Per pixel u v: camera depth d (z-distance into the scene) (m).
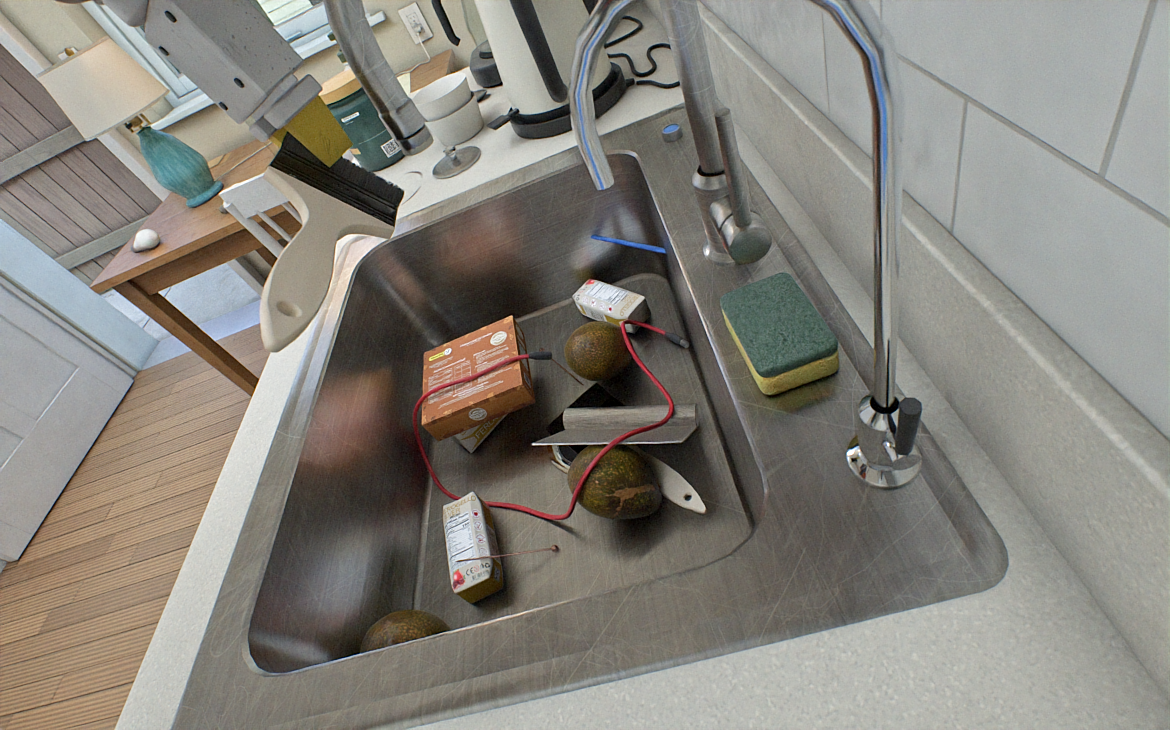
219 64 0.322
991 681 0.247
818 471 0.337
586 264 0.808
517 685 0.314
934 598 0.273
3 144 3.221
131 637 1.693
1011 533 0.282
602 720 0.291
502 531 0.619
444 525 0.607
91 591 1.898
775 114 0.481
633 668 0.300
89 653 1.710
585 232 0.774
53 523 2.258
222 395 2.450
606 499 0.525
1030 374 0.242
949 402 0.334
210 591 0.449
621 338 0.673
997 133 0.230
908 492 0.310
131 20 0.315
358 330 0.689
